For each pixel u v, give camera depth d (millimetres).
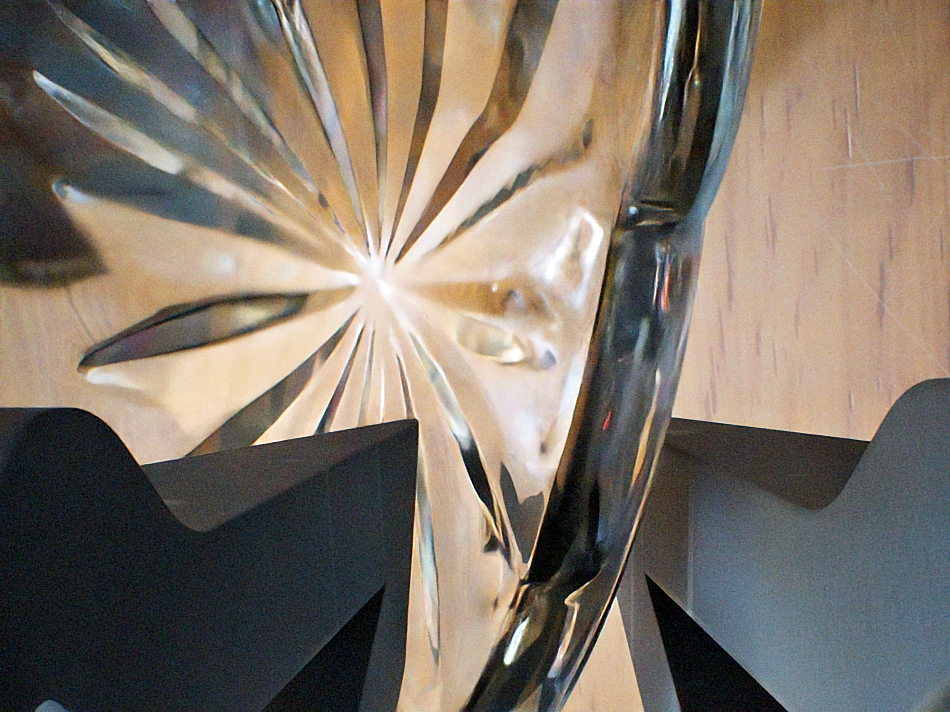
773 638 68
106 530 51
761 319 228
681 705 90
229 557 65
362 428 107
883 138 215
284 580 74
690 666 93
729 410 235
